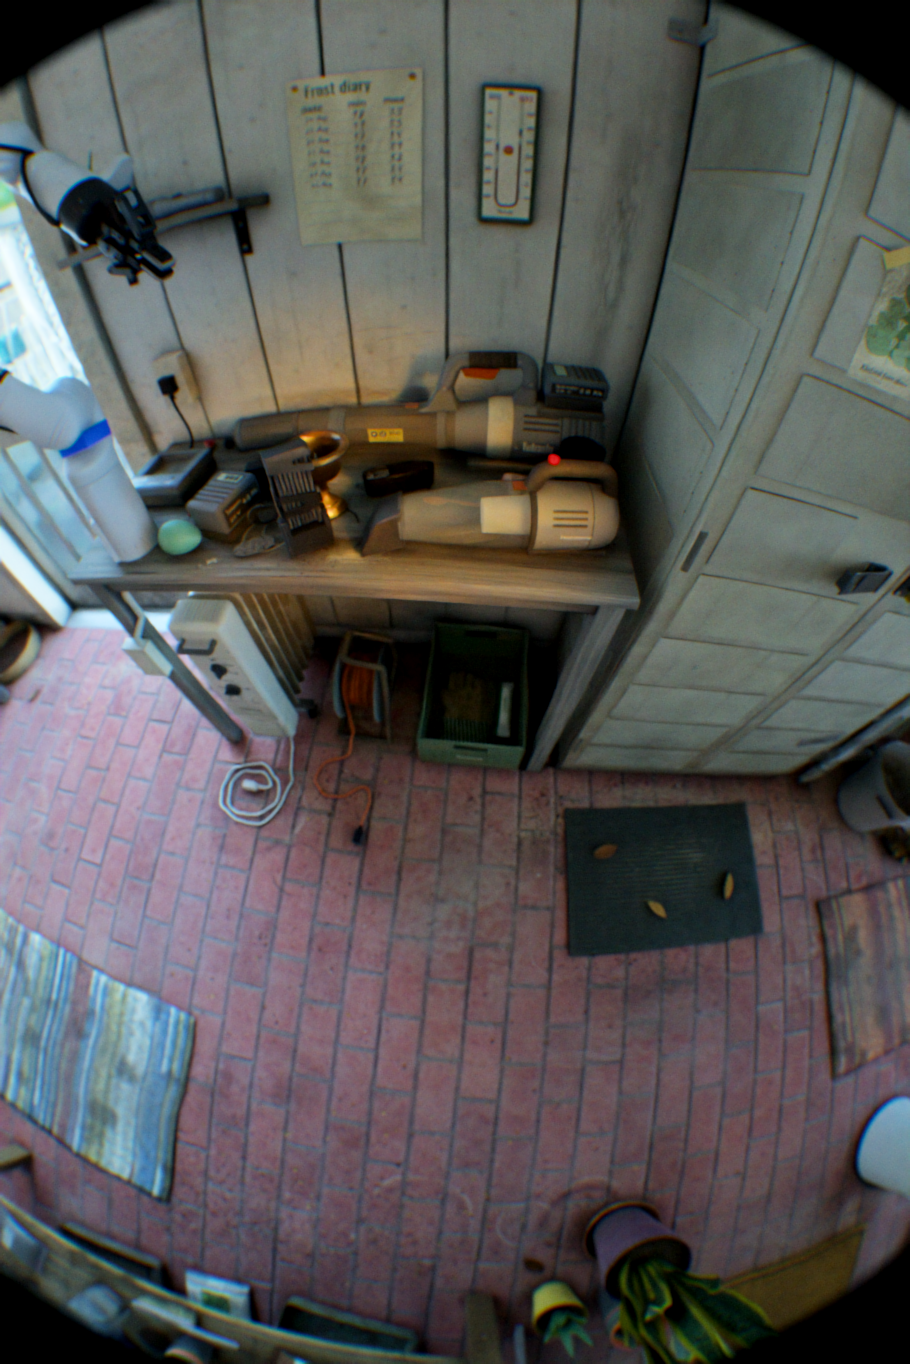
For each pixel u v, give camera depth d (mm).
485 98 314
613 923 1074
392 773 1318
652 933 1050
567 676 862
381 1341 399
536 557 658
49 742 1353
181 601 866
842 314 239
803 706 837
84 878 1110
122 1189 603
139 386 765
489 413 685
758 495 441
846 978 897
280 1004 972
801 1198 538
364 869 1171
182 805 1255
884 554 461
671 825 1207
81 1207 529
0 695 1399
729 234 314
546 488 583
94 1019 882
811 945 978
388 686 1186
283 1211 648
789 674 742
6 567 1281
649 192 412
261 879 1149
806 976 931
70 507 1200
